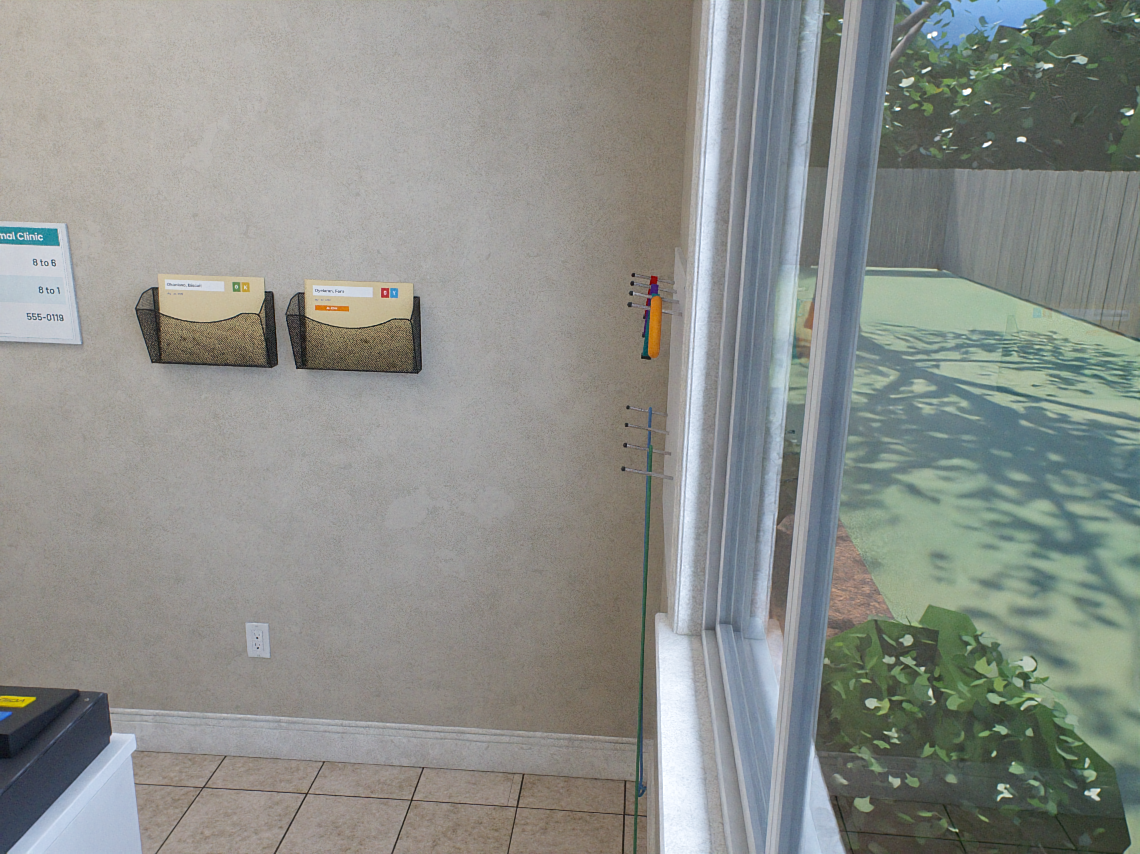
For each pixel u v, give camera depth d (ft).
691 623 5.684
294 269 8.266
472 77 7.716
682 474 5.451
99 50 7.885
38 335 8.566
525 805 9.011
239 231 8.211
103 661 9.514
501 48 7.638
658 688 5.140
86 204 8.248
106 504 9.031
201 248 8.277
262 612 9.229
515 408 8.464
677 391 6.072
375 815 8.837
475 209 8.005
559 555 8.827
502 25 7.590
